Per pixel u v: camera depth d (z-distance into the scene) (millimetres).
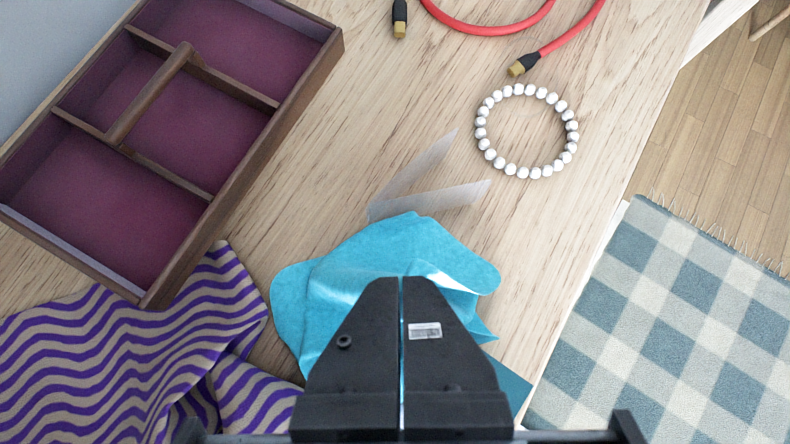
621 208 1236
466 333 162
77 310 302
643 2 387
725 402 1090
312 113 350
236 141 292
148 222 275
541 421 1072
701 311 1153
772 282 1178
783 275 1189
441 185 334
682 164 1279
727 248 1203
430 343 159
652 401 1088
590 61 368
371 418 125
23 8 322
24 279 309
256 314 280
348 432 124
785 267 1196
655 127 1312
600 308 1152
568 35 364
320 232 322
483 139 335
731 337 1135
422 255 310
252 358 297
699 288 1170
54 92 352
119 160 286
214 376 261
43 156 283
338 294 255
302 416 127
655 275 1178
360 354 156
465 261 313
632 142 347
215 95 301
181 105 299
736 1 544
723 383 1102
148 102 253
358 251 311
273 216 325
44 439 277
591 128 350
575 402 1084
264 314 284
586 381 1098
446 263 310
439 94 357
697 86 1355
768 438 1068
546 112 354
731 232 1222
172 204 278
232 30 317
